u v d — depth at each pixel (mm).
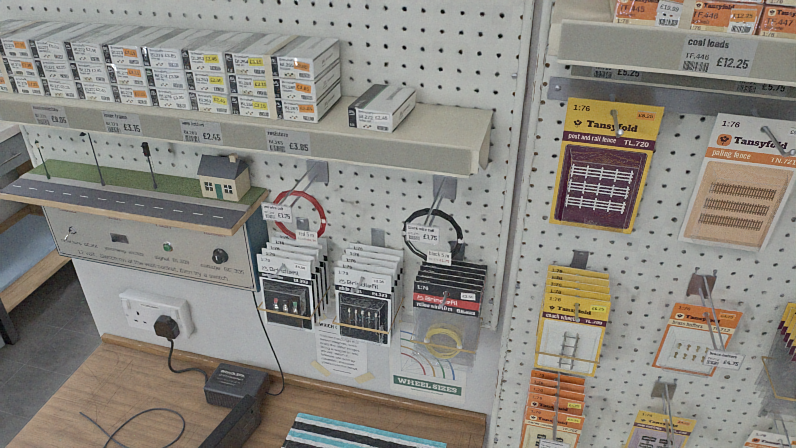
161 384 1242
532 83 798
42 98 851
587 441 1096
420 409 1181
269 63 736
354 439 1125
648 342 942
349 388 1214
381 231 957
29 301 2711
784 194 710
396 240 962
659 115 692
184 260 1023
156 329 1207
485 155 795
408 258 975
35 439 1119
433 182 885
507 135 819
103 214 925
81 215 1032
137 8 859
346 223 970
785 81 505
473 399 1151
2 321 2398
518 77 770
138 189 966
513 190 871
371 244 980
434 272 920
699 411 990
